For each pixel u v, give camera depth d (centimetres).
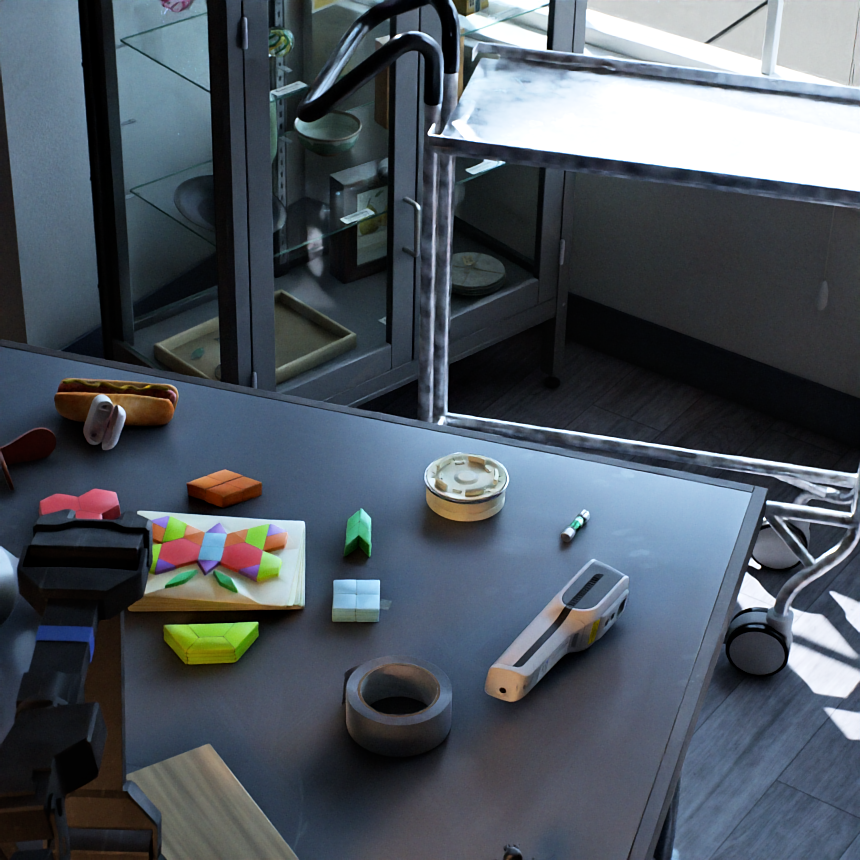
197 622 250.2
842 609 390.9
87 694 196.1
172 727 236.0
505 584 257.1
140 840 200.8
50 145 410.0
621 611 250.4
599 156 329.2
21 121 401.2
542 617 243.0
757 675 375.2
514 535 264.7
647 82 354.4
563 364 453.1
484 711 239.2
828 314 420.8
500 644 248.3
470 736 236.0
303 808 226.6
